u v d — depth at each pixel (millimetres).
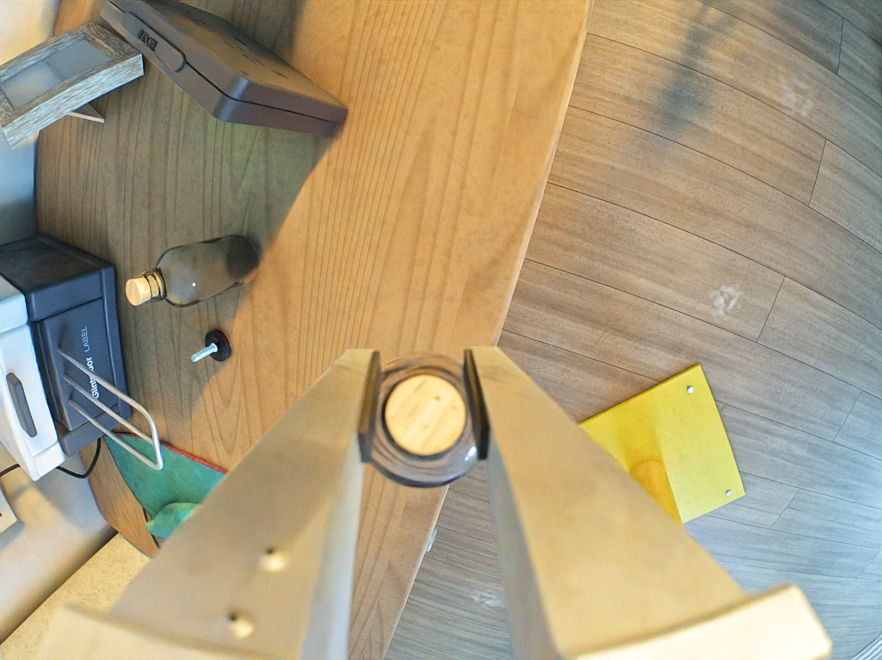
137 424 399
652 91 744
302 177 247
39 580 411
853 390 811
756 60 638
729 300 854
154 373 355
